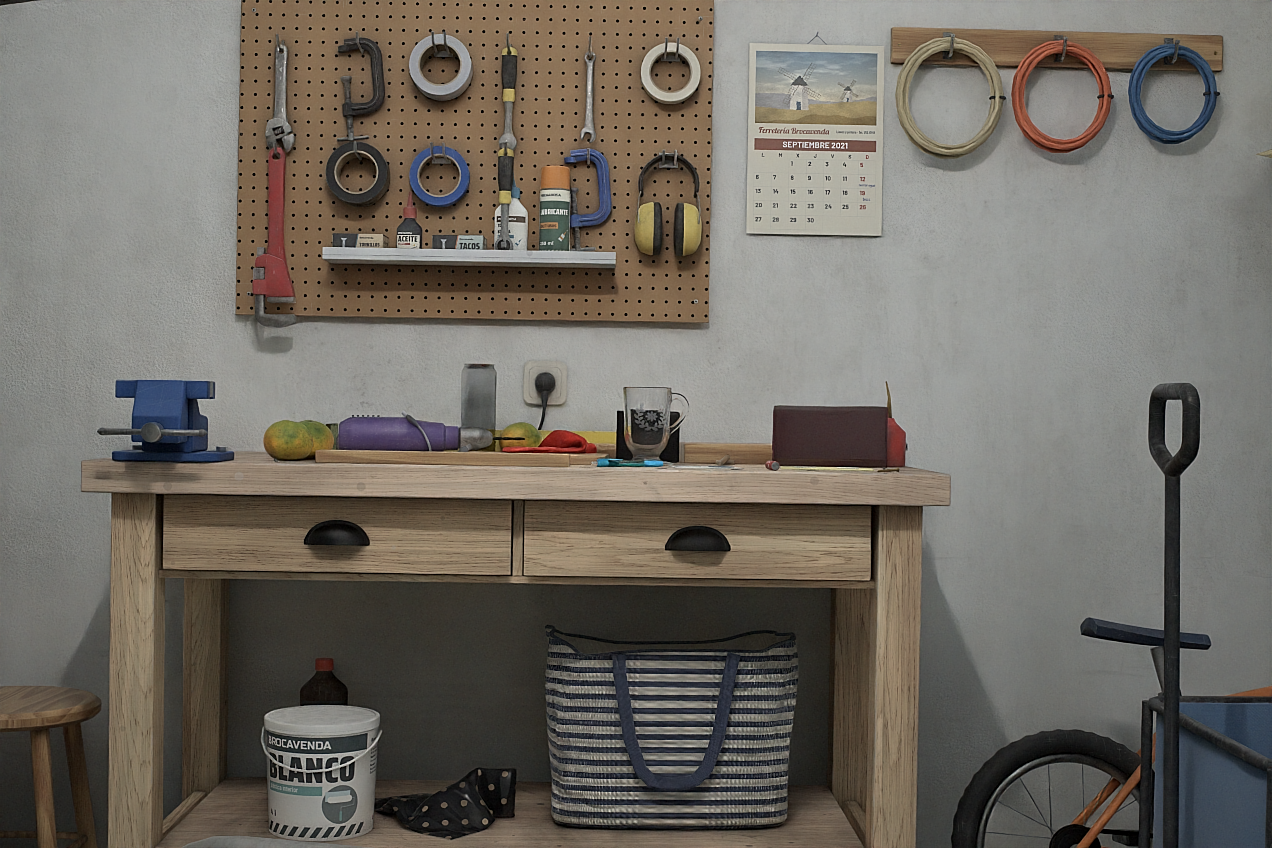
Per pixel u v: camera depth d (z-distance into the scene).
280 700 3.217
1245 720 2.546
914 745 2.657
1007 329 3.235
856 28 3.226
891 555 2.654
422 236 3.190
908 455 3.234
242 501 2.646
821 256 3.228
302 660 3.217
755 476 2.604
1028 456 3.238
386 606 3.219
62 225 3.202
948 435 3.235
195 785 3.106
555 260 3.097
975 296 3.234
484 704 3.224
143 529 2.633
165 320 3.207
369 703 3.220
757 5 3.222
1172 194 3.239
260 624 3.215
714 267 3.224
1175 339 3.241
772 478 2.605
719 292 3.225
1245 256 3.242
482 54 3.189
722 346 3.226
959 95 3.230
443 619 3.221
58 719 2.860
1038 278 3.236
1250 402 3.245
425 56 3.160
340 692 3.089
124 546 2.633
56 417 3.205
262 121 3.183
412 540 2.651
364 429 2.970
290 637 3.216
